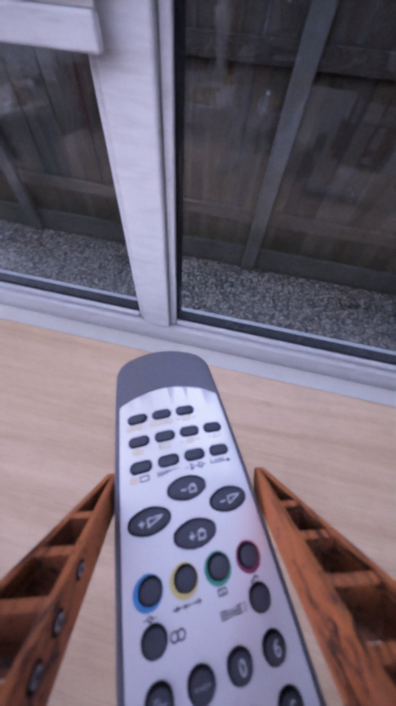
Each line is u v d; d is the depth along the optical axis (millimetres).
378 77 936
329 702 150
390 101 1001
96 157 1421
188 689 59
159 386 110
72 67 1128
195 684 56
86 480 212
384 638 52
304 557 58
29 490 205
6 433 231
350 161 1187
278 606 69
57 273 1585
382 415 271
